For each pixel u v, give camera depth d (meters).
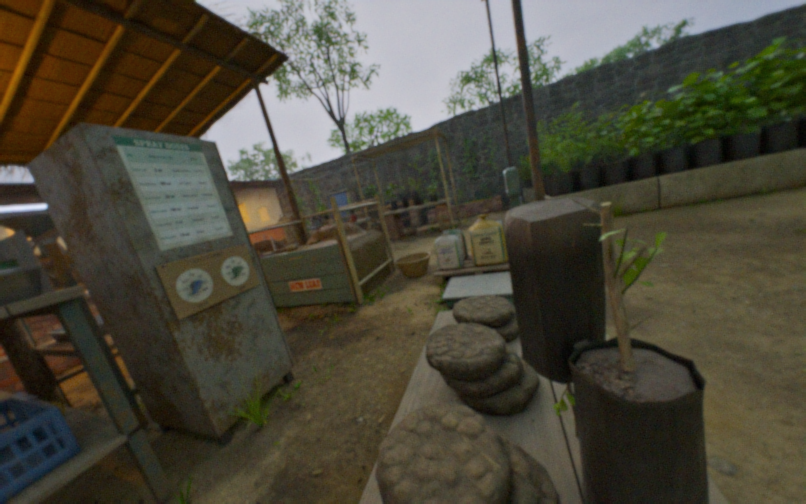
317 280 2.488
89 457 0.776
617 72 5.531
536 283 0.258
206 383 1.051
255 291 1.310
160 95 2.994
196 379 1.021
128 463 1.132
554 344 0.276
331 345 1.740
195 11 2.266
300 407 1.220
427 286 2.412
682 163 3.030
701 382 0.199
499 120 6.529
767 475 0.618
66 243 1.079
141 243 0.925
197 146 1.150
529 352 0.316
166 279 0.967
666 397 0.194
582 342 0.265
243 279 1.246
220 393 1.094
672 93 5.334
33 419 0.738
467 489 0.247
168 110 3.287
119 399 0.842
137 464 0.875
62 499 1.025
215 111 3.589
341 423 1.070
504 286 1.782
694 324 1.151
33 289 0.738
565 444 0.357
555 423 0.389
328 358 1.589
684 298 1.344
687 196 3.016
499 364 0.433
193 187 1.110
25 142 2.899
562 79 5.888
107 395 0.820
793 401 0.756
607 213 0.197
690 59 5.124
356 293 2.364
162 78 2.795
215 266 1.136
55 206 1.027
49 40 2.057
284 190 9.461
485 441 0.288
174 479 0.996
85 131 0.836
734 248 1.746
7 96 2.308
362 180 8.276
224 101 3.486
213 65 2.887
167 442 1.204
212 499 0.880
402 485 0.264
